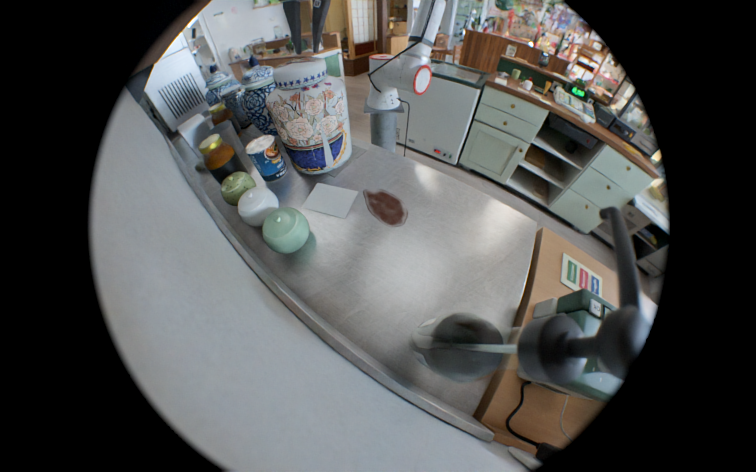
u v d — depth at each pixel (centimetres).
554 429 18.1
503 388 24.3
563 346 5.3
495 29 313.8
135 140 17.2
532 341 6.5
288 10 26.3
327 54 192.4
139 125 26.3
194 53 70.1
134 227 7.0
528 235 41.0
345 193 48.5
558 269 35.7
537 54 148.6
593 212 114.6
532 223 42.9
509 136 127.4
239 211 38.3
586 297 19.8
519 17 262.3
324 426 6.7
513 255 38.4
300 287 35.7
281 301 27.4
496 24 302.5
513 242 40.2
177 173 36.7
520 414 21.2
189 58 64.9
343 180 51.4
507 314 31.6
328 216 44.9
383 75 62.7
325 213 45.2
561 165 141.9
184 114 81.1
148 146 23.6
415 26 47.3
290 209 37.3
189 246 13.5
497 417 21.6
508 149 136.1
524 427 19.7
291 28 29.4
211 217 37.0
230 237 32.9
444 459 8.3
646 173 67.1
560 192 130.1
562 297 24.6
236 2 188.7
